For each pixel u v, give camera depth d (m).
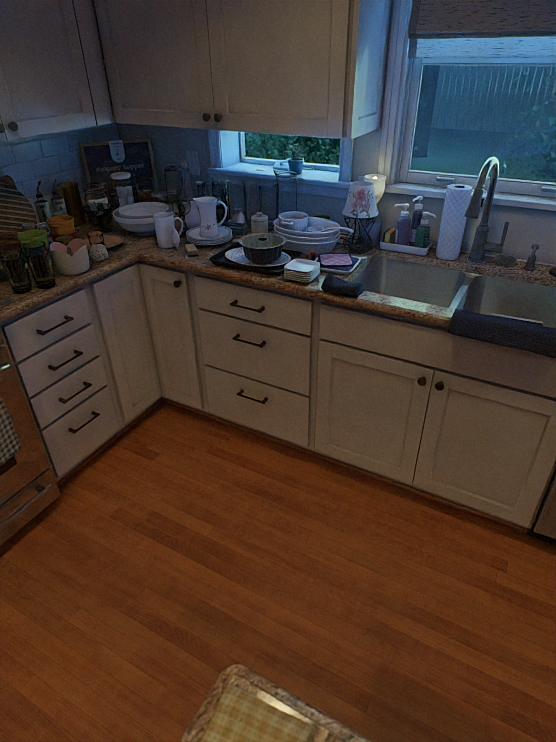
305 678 1.534
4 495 1.832
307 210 2.344
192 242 2.180
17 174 2.233
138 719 1.447
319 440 2.169
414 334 1.686
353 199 1.958
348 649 1.606
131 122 2.198
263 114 1.889
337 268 1.900
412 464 1.975
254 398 2.241
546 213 1.867
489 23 1.628
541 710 1.452
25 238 1.934
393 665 1.563
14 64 1.801
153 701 1.486
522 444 1.698
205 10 1.796
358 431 2.039
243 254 2.061
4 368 1.626
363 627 1.666
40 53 1.874
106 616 1.710
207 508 2.104
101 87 2.139
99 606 1.741
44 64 1.899
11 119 1.836
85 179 2.557
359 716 1.445
